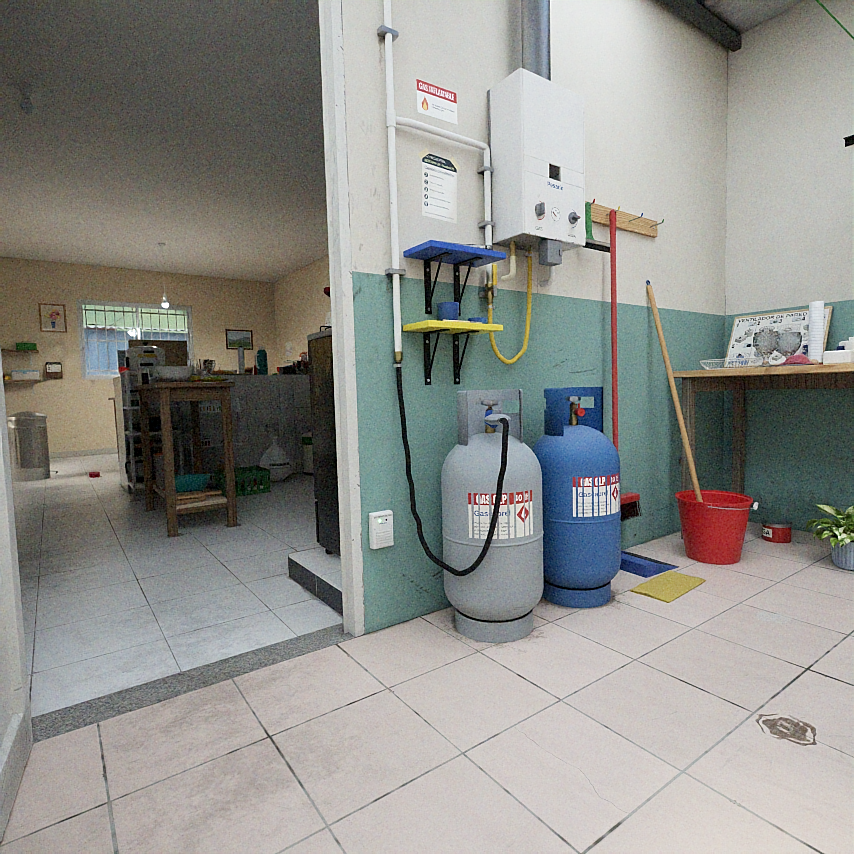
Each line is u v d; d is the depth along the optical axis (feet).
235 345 26.516
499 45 6.082
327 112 5.054
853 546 6.666
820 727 3.732
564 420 6.408
